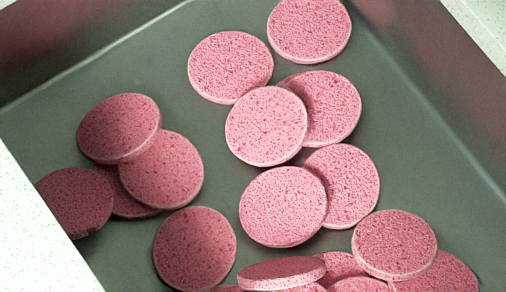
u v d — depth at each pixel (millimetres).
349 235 1187
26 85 1221
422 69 1211
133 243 1179
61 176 1179
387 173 1211
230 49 1247
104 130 1200
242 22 1269
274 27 1257
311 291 1127
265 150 1195
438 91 1207
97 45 1243
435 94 1217
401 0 1170
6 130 1219
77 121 1224
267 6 1277
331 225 1178
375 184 1196
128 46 1256
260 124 1203
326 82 1224
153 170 1186
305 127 1186
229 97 1227
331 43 1252
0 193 993
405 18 1183
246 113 1211
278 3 1268
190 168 1187
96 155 1186
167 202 1174
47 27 1161
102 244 1178
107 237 1180
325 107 1215
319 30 1257
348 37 1255
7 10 1099
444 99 1205
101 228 1183
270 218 1174
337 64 1254
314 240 1184
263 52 1246
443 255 1171
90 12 1186
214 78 1234
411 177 1210
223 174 1207
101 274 1167
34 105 1229
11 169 1001
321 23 1260
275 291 1120
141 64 1249
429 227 1177
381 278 1137
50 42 1185
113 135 1193
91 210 1152
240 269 1171
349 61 1256
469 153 1219
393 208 1198
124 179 1181
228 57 1243
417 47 1194
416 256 1150
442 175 1212
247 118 1210
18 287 965
